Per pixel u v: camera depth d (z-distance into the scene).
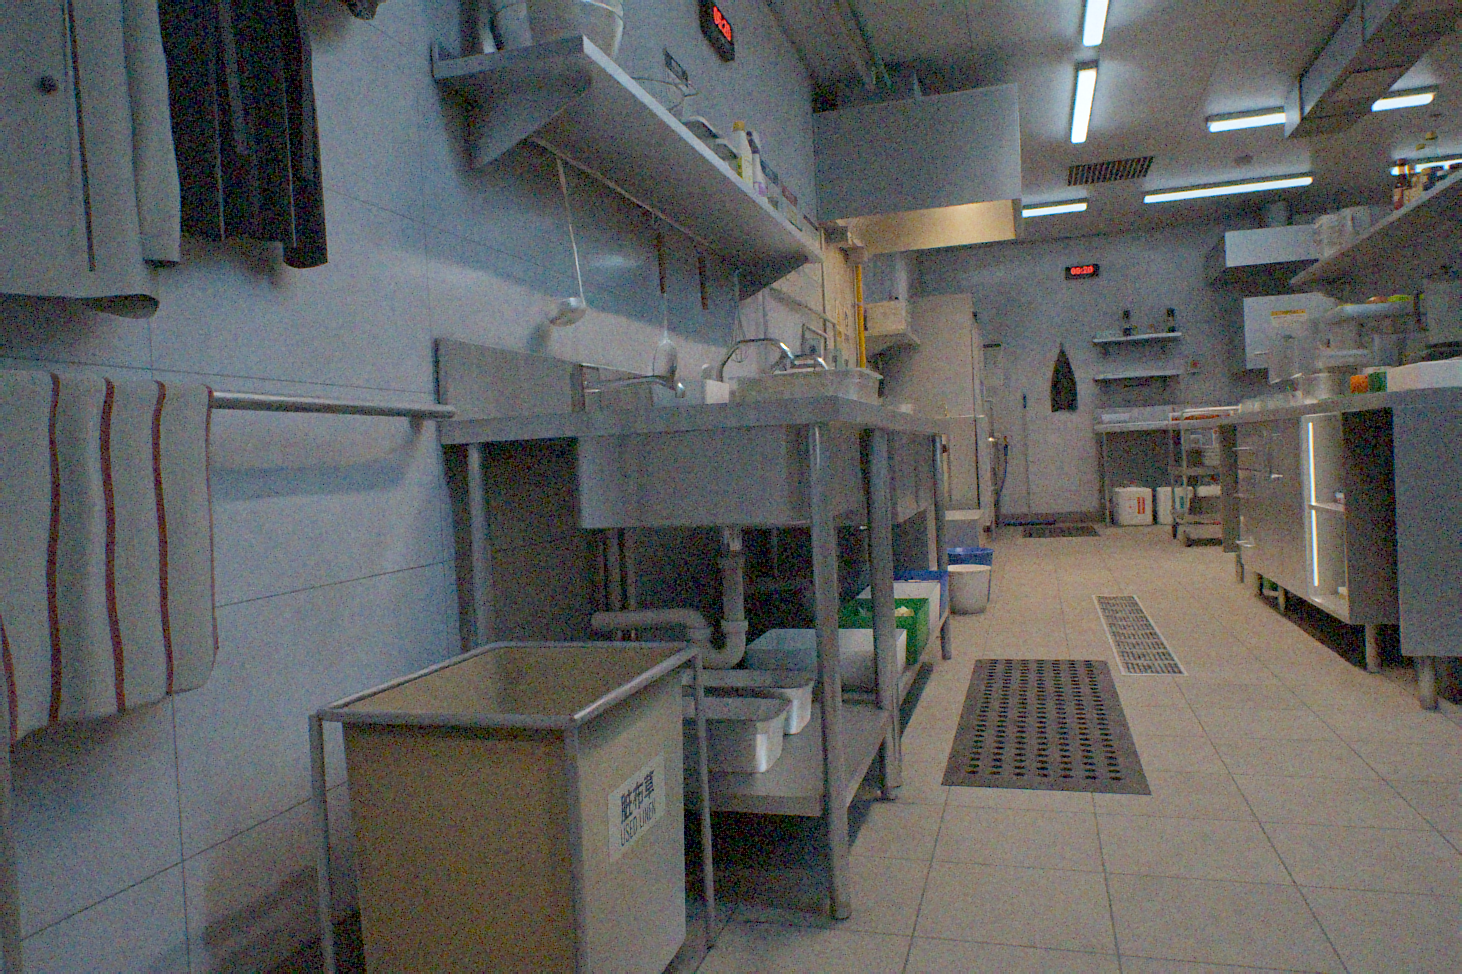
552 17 1.850
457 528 1.849
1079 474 9.602
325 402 1.389
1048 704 2.896
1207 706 2.834
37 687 0.980
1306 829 1.923
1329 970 1.417
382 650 1.624
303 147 1.377
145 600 1.085
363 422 1.602
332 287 1.544
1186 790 2.168
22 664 0.948
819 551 1.631
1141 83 5.526
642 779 1.373
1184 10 4.609
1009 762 2.382
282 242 1.353
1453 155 7.314
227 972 1.294
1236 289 9.151
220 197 1.239
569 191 2.363
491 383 1.943
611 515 1.789
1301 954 1.464
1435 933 1.505
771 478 1.701
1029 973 1.449
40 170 0.993
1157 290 9.344
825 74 5.167
